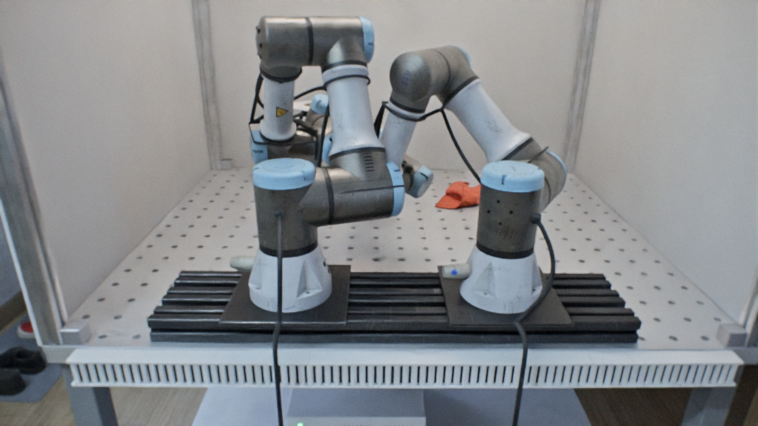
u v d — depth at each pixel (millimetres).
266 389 1519
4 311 2159
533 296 797
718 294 907
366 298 836
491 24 1447
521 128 1561
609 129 1346
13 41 701
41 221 720
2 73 639
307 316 775
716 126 917
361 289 861
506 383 775
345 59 800
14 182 672
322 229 1178
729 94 882
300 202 746
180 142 1318
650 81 1143
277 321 737
